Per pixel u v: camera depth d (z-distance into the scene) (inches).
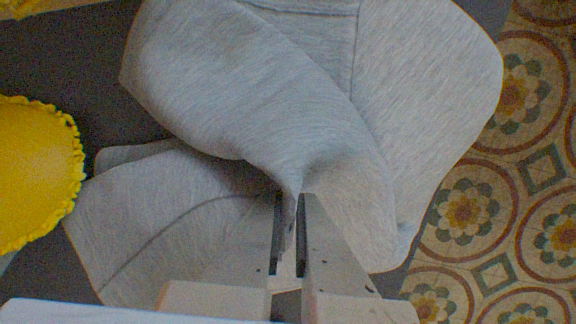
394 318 2.61
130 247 6.53
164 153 7.35
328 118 5.17
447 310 52.90
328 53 7.37
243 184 5.71
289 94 5.80
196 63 7.08
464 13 7.54
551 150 46.77
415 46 7.43
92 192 7.91
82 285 9.86
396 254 7.76
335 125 5.08
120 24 8.11
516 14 42.06
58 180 7.85
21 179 7.74
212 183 5.76
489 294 52.42
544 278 52.04
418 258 50.36
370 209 6.57
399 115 7.68
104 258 7.29
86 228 7.75
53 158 7.95
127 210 6.91
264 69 6.82
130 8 8.03
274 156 4.31
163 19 7.07
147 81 7.34
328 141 4.78
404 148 7.85
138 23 7.49
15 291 9.83
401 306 2.71
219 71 6.99
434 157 7.93
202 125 6.10
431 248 50.01
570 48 43.33
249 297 2.65
